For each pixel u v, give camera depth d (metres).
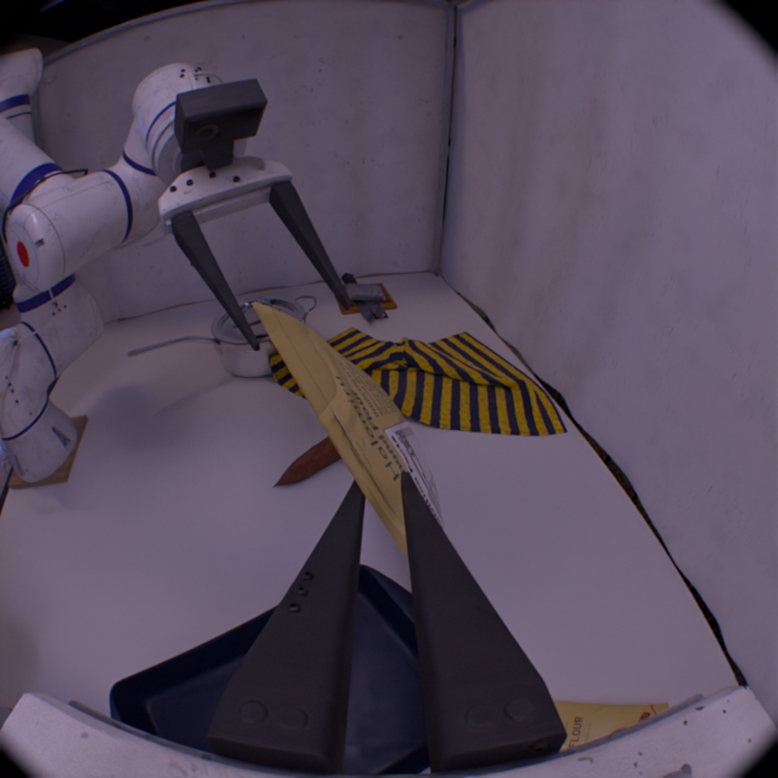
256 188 0.281
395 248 1.255
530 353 0.896
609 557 0.517
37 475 0.548
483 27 0.643
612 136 0.469
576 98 0.512
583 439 0.721
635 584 0.473
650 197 0.447
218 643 0.365
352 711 0.356
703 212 0.360
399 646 0.428
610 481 0.636
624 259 0.551
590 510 0.590
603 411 0.680
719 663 0.325
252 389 0.819
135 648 0.379
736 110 0.227
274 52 0.715
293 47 0.722
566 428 0.745
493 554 0.538
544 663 0.399
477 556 0.536
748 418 0.354
